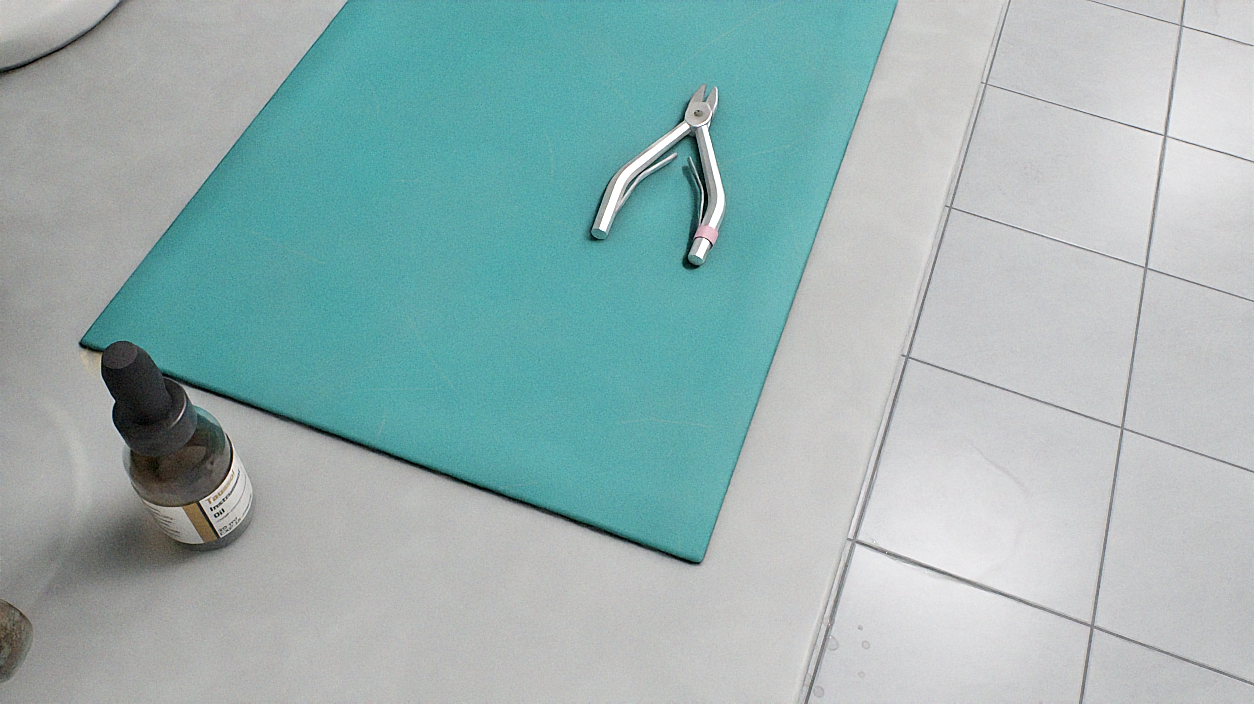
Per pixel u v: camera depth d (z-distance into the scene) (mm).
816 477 429
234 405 434
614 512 412
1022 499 1447
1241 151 1826
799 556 410
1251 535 1434
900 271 487
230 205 485
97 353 444
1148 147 1820
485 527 411
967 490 1451
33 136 507
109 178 495
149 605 388
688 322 462
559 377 445
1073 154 1803
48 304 456
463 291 467
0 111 515
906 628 1342
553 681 380
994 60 1920
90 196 489
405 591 395
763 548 411
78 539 400
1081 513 1440
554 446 427
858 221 502
